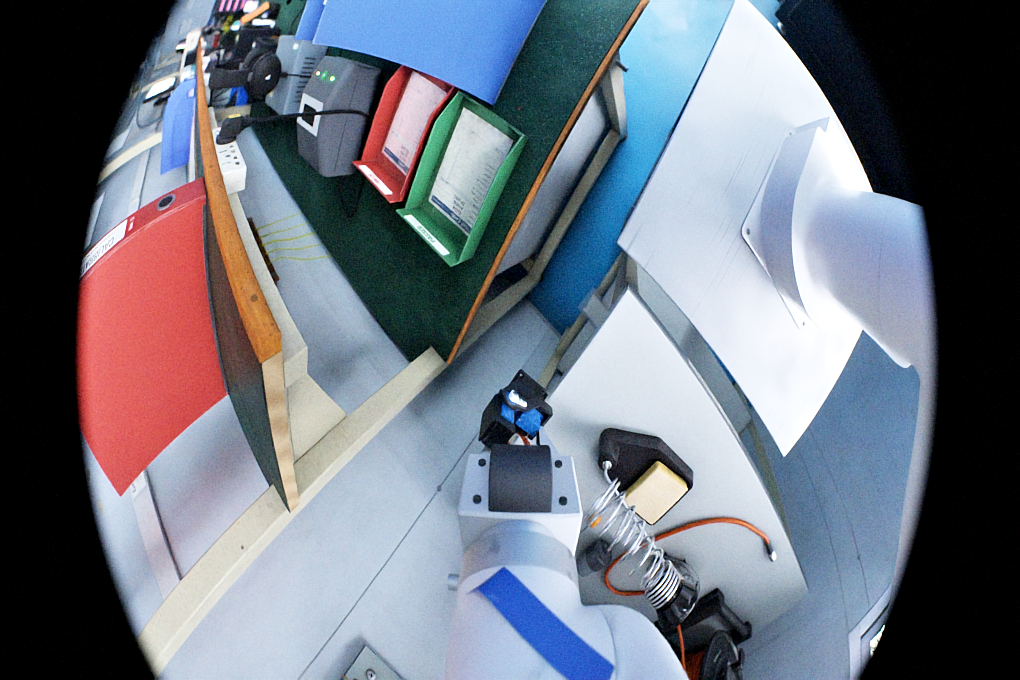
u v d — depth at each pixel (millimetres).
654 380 297
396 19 163
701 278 240
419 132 438
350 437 381
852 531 202
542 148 377
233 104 639
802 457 518
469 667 92
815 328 179
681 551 345
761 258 197
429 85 399
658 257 255
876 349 264
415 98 418
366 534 415
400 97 429
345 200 571
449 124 409
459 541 508
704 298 244
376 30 156
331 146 421
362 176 528
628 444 316
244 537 205
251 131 782
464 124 403
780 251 155
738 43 131
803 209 117
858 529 182
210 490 253
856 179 66
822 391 186
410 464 544
